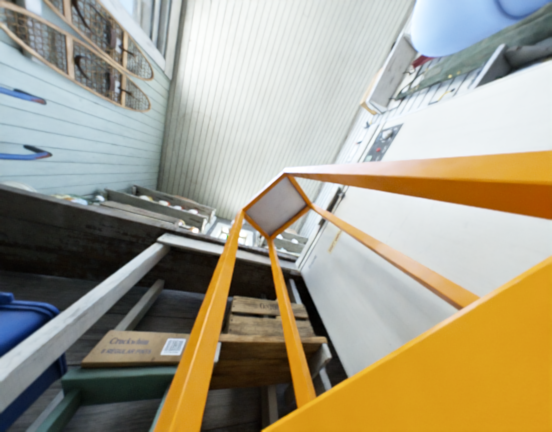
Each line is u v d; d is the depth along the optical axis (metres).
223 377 0.440
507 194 0.082
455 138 0.388
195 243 0.661
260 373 0.482
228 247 0.352
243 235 1.863
